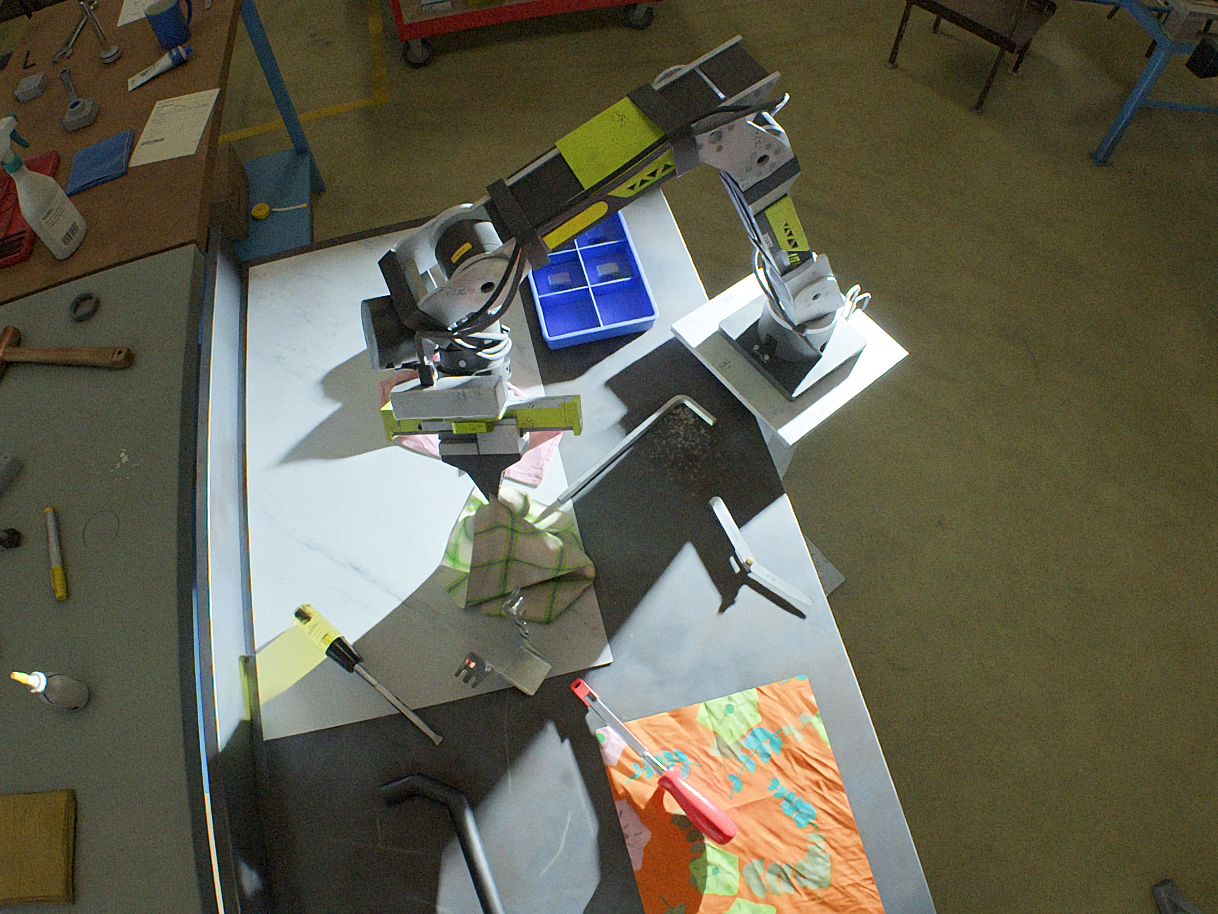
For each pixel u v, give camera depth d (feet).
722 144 1.761
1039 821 4.848
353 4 9.711
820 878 2.216
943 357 6.749
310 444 2.947
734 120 1.675
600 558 2.736
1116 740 5.097
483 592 2.539
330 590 2.663
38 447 3.017
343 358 3.144
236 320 3.211
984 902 4.601
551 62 8.850
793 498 6.073
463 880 2.216
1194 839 4.695
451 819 2.306
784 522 2.803
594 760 2.403
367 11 9.592
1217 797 4.831
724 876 2.225
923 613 5.614
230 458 2.838
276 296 3.313
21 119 4.266
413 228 3.502
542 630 2.605
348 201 7.685
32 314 3.395
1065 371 6.701
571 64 8.826
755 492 2.861
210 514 2.533
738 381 2.986
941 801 4.951
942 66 9.021
